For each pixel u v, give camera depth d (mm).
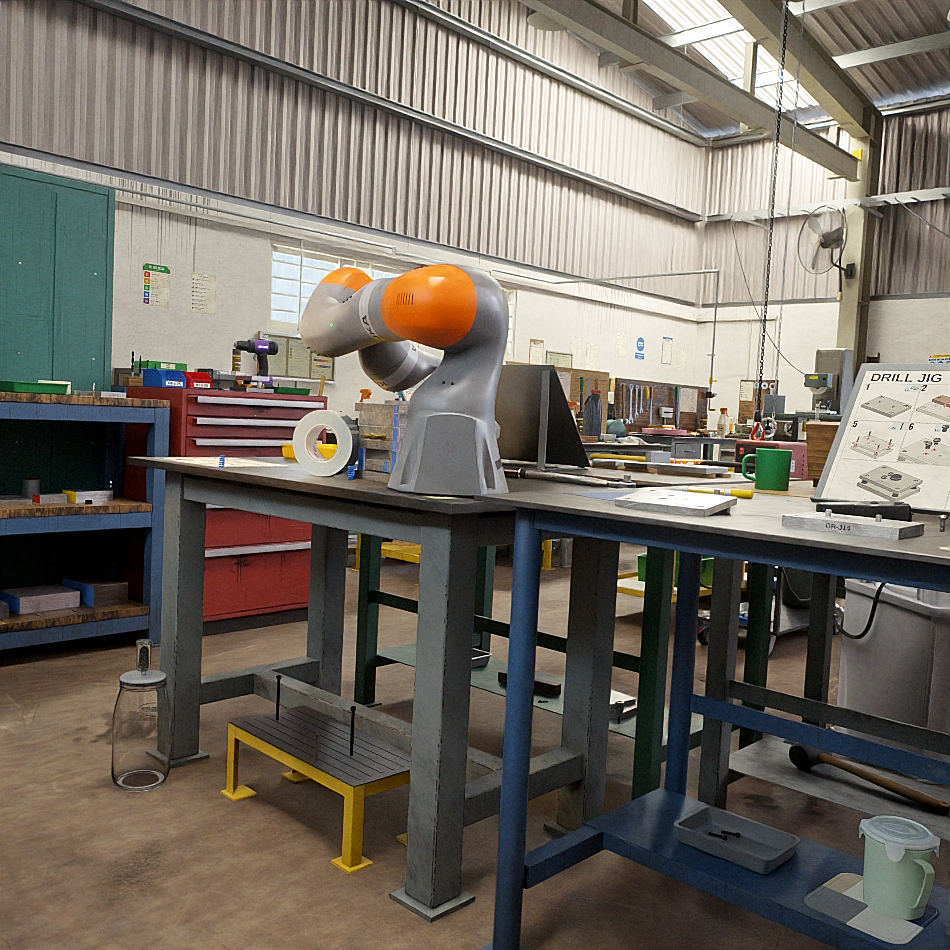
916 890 1532
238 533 3850
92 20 6435
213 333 7123
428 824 1792
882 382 1776
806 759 2184
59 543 3805
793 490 2133
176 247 6847
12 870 1878
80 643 3608
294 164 7700
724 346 11964
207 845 2024
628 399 7847
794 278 11478
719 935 1769
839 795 2055
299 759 2070
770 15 8687
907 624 2665
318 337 2075
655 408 8158
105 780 2339
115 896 1800
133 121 6681
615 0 9409
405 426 1990
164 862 1941
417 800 1813
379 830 2138
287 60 7561
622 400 7719
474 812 1872
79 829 2069
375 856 2013
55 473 3765
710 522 1341
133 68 6656
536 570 1604
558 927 1769
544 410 2437
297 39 7633
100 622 3456
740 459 4045
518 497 1592
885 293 10729
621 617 4582
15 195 3575
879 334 10641
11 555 3673
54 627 3334
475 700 3141
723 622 2132
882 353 10621
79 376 3809
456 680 1787
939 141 10327
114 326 6558
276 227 7452
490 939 1717
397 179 8508
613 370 10943
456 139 8997
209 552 3720
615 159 10892
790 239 11489
